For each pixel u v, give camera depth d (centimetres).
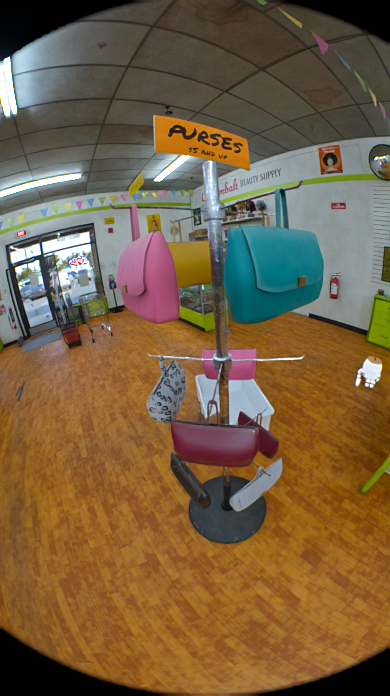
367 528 69.7
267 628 31.3
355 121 127.3
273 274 26.1
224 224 515.1
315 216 311.4
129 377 252.3
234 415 183.3
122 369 271.1
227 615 41.9
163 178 430.9
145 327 418.2
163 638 27.0
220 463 43.0
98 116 131.0
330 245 312.5
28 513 80.9
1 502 78.5
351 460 119.8
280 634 26.1
